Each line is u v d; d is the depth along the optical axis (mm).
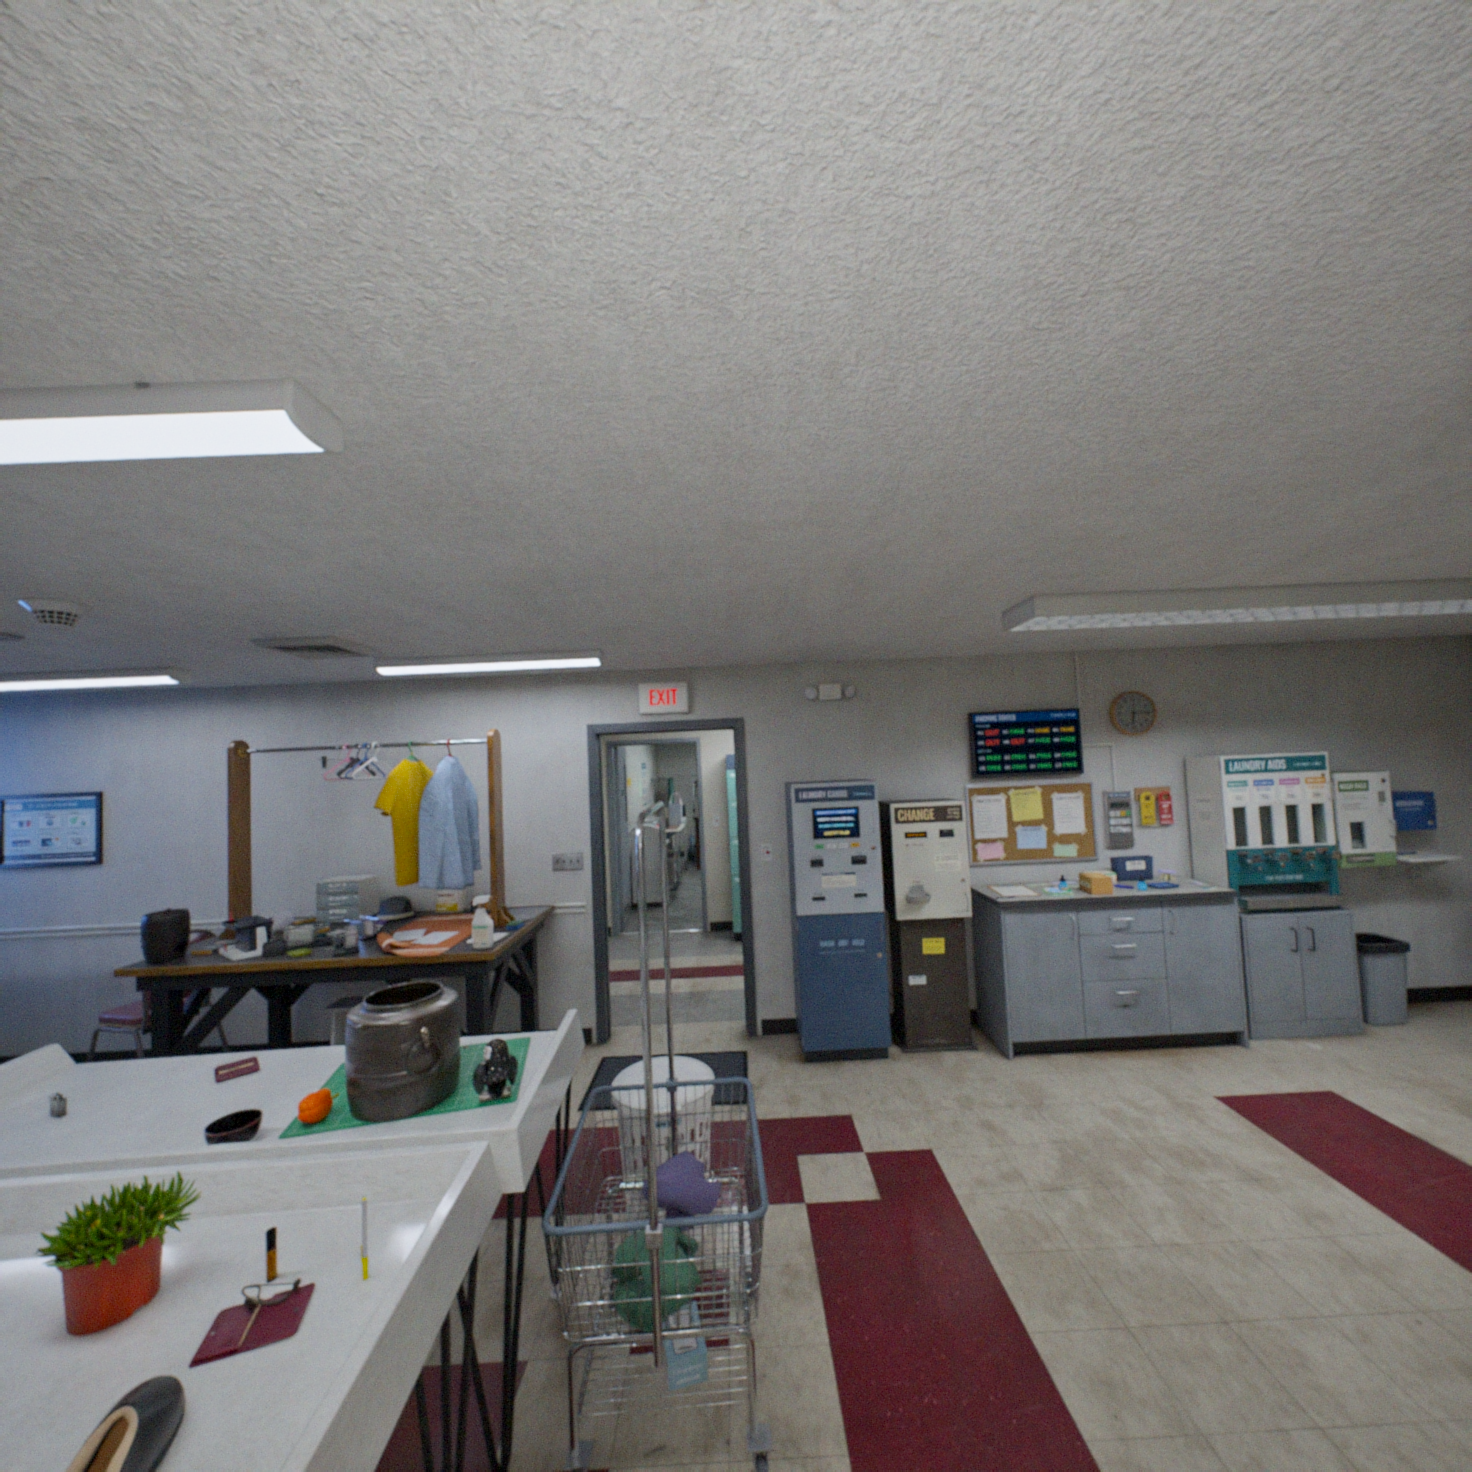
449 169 695
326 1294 1127
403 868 3429
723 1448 1609
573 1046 2100
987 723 4115
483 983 3116
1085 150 706
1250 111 670
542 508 1589
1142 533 1967
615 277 857
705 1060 3733
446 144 668
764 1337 1916
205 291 851
